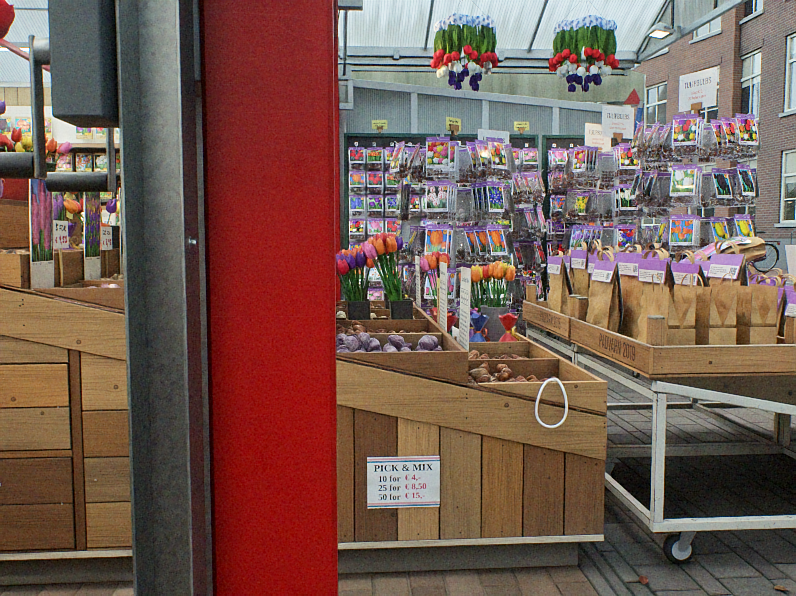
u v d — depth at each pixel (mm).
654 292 2339
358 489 2142
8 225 2872
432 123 7692
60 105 703
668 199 5195
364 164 7226
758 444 3045
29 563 2146
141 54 803
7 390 2042
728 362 2199
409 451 2144
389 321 2964
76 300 2038
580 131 7812
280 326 821
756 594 2084
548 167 7360
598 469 2190
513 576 2203
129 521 2096
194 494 791
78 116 706
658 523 2214
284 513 839
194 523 790
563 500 2192
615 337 2449
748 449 3000
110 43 727
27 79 7019
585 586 2133
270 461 833
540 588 2121
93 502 2088
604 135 5882
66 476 2073
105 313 2046
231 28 792
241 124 801
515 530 2187
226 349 819
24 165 727
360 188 7063
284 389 827
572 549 2263
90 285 2459
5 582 2145
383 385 2119
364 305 2968
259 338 821
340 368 2106
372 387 2117
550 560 2261
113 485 2084
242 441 828
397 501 2150
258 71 798
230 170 804
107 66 717
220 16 790
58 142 7083
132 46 776
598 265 2812
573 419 2168
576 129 7807
